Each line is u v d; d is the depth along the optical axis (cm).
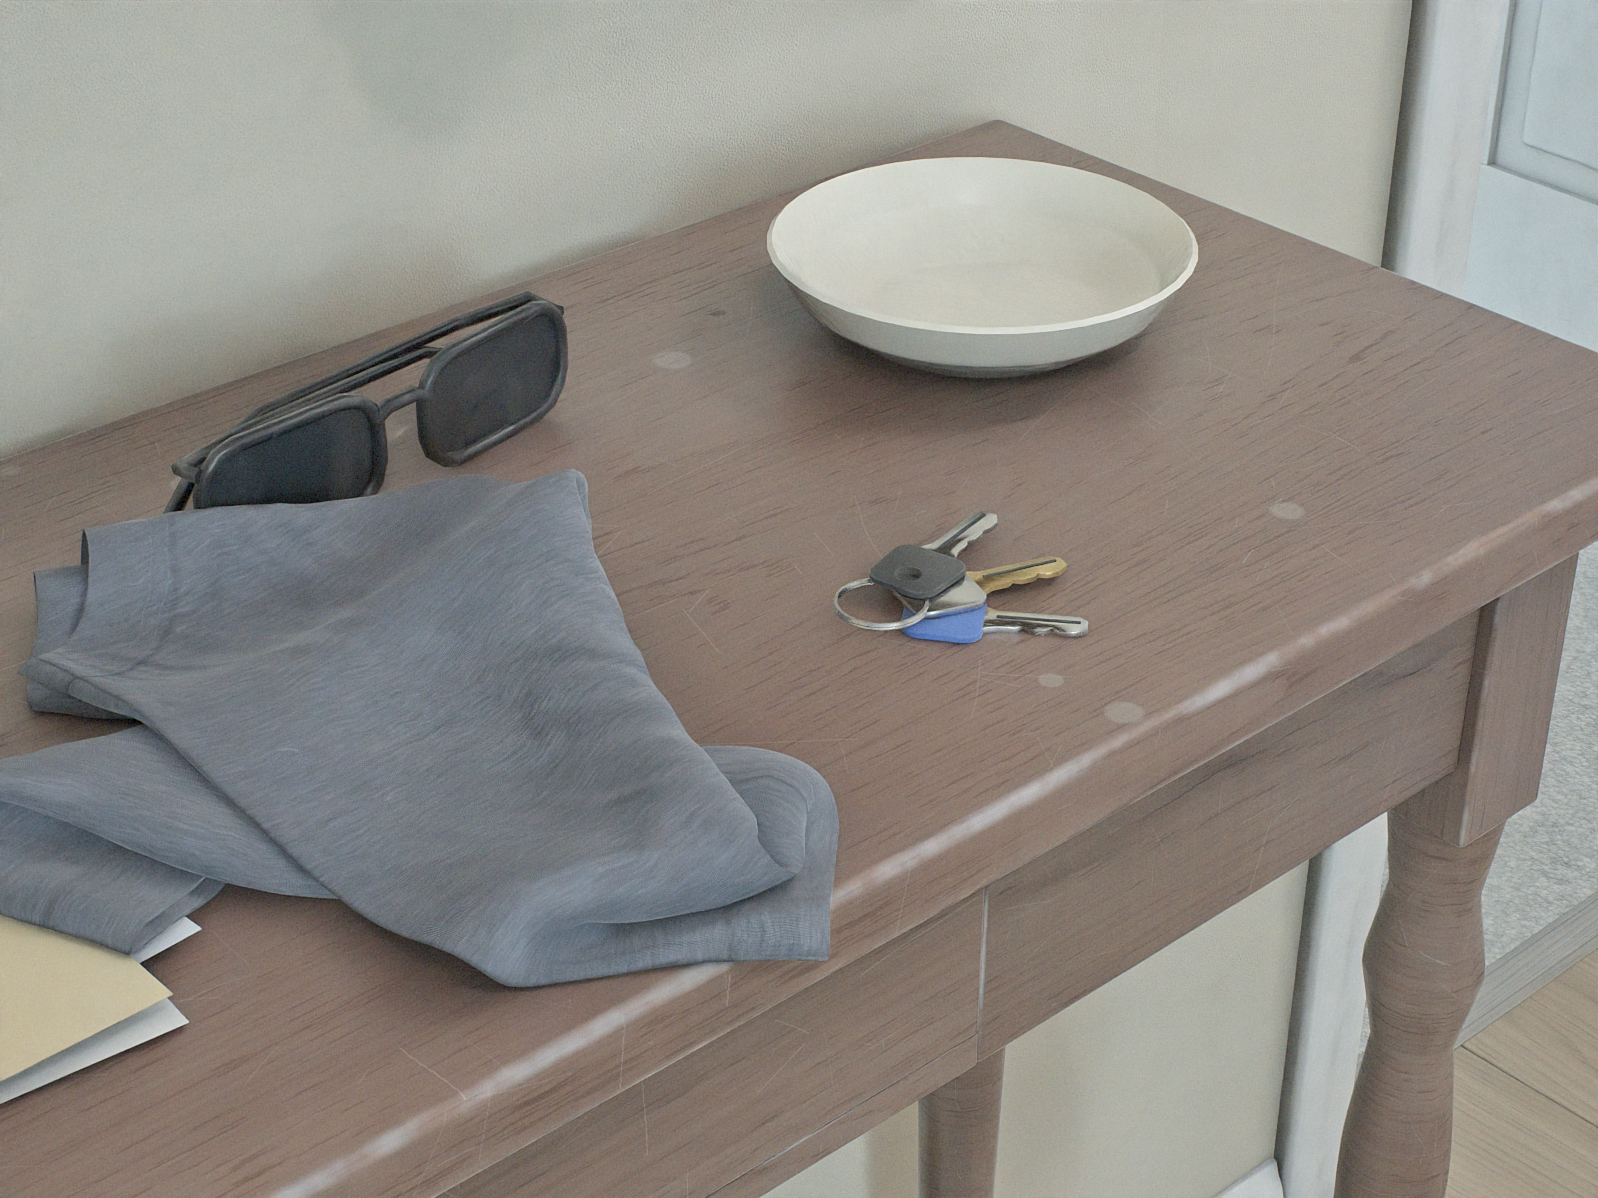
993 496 82.0
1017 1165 143.3
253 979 62.5
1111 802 71.6
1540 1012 186.8
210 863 64.5
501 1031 61.0
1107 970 81.8
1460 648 88.7
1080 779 70.2
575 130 96.0
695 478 82.8
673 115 98.8
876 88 105.2
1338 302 93.7
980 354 85.4
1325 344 90.9
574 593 71.5
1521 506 81.6
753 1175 73.7
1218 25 117.7
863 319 85.7
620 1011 61.8
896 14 104.4
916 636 75.1
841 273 92.9
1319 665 76.0
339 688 69.6
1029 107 111.5
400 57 89.8
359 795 66.6
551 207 96.6
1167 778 73.0
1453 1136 176.2
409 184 92.0
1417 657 87.0
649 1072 63.0
